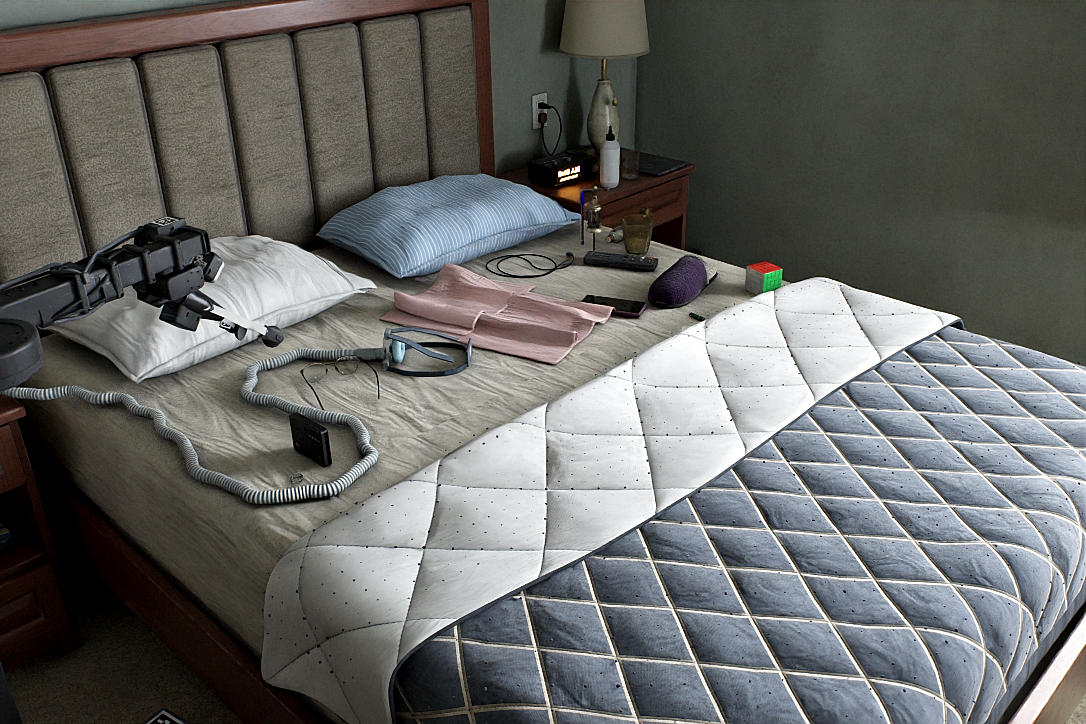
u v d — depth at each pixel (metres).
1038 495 1.635
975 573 1.465
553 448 1.756
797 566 1.486
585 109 3.578
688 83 3.570
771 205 3.503
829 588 1.445
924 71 2.967
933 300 3.199
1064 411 1.881
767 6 3.251
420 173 2.955
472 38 2.961
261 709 1.707
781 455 1.759
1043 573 1.505
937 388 1.964
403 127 2.866
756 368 2.011
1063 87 2.718
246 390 1.965
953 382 1.981
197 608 1.834
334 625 1.407
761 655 1.326
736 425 1.817
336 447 1.818
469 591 1.417
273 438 1.849
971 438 1.800
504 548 1.509
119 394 1.956
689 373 1.994
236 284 2.162
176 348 2.027
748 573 1.473
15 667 2.213
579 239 2.760
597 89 3.338
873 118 3.129
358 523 1.563
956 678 1.317
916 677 1.287
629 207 3.205
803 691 1.269
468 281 2.418
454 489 1.645
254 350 2.174
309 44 2.562
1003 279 3.016
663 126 3.714
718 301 2.378
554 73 3.406
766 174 3.473
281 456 1.796
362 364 2.110
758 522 1.586
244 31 2.431
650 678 1.293
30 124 2.133
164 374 2.046
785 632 1.362
